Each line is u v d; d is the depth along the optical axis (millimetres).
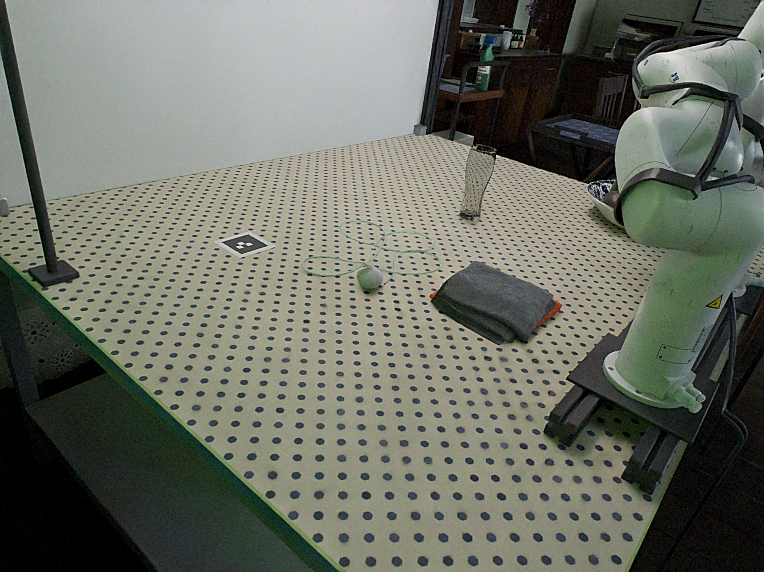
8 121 1087
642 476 679
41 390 1610
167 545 1054
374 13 1738
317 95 1693
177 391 737
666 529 1522
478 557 577
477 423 757
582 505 655
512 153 4983
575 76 5904
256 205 1331
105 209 1203
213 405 722
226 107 1460
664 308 721
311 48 1600
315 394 766
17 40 1044
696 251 679
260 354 829
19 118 801
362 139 1944
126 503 1122
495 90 2762
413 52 1965
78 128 1194
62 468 1445
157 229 1150
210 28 1334
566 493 668
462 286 994
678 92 751
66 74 1133
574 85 5947
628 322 1060
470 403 792
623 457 735
